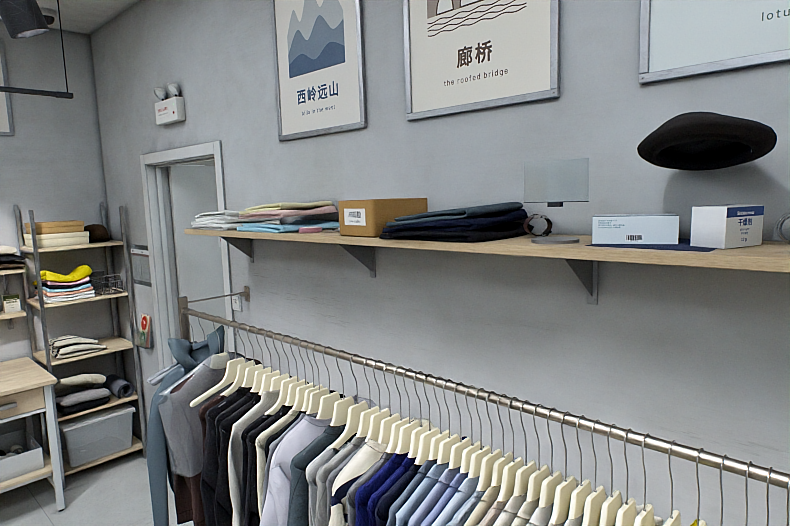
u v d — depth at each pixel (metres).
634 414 1.384
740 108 1.150
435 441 1.396
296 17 2.138
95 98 3.784
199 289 3.560
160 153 3.132
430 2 1.675
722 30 1.150
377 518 1.306
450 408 1.818
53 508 3.227
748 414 1.205
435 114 1.700
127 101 3.413
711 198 1.207
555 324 1.510
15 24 1.044
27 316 3.559
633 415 1.386
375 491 1.390
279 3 2.204
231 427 1.842
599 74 1.347
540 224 1.507
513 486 1.257
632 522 1.091
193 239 3.509
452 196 1.710
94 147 3.799
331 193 2.123
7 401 2.963
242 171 2.560
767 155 1.126
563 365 1.507
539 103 1.468
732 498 1.247
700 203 1.223
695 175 1.224
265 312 2.560
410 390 1.941
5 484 3.023
